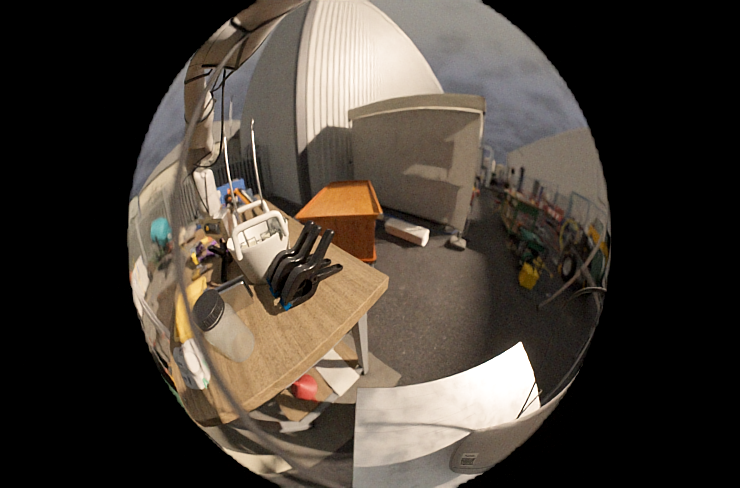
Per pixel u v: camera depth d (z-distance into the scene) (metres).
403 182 2.771
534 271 1.039
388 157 2.759
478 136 1.532
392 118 2.329
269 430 0.141
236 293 0.204
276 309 0.239
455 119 1.650
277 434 0.261
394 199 3.064
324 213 0.948
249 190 1.001
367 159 3.110
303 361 0.167
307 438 0.310
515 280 1.274
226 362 0.115
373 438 0.083
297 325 0.218
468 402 0.101
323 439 0.330
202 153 0.148
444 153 2.029
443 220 2.502
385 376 0.725
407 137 2.327
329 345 0.214
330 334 0.212
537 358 0.392
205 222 0.240
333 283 0.313
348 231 1.343
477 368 0.144
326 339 0.203
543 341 0.473
